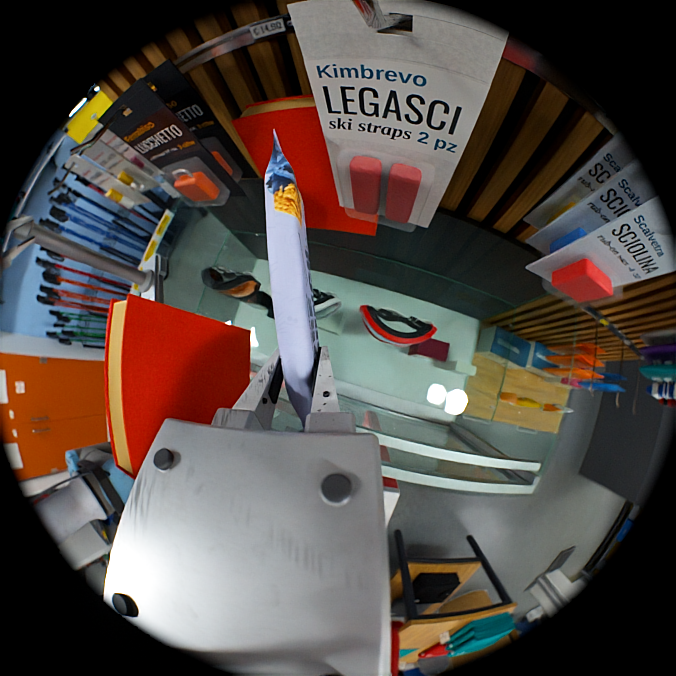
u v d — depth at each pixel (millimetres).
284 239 87
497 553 946
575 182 80
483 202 258
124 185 165
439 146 87
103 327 1227
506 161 165
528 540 907
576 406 1031
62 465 515
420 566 779
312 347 98
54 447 485
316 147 158
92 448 204
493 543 978
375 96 65
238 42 63
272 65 112
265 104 124
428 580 694
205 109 96
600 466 689
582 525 749
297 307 91
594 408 984
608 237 60
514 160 156
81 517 79
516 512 998
